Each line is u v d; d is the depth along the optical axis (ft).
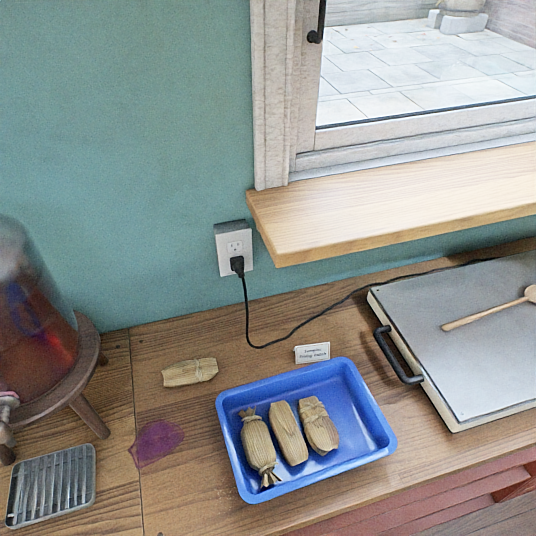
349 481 2.294
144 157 2.211
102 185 2.253
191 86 2.026
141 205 2.410
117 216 2.415
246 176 2.479
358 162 2.756
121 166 2.209
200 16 1.829
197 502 2.222
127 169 2.230
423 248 3.485
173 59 1.919
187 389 2.709
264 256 3.001
